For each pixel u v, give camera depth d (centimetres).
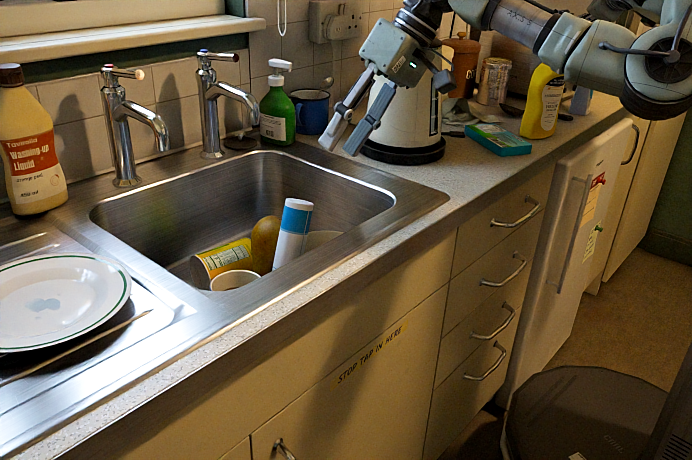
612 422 140.0
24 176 82.4
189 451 65.7
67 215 85.7
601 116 143.1
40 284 69.6
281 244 88.7
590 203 158.8
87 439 50.2
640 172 206.1
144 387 55.8
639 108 68.7
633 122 178.0
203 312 66.2
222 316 65.7
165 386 56.0
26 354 59.8
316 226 111.9
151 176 99.5
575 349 203.9
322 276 74.3
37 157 82.9
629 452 132.1
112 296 66.3
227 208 110.8
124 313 66.5
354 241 82.2
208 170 104.7
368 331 89.6
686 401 112.6
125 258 75.8
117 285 68.2
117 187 94.9
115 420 52.1
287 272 74.4
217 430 68.4
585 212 158.0
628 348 205.5
